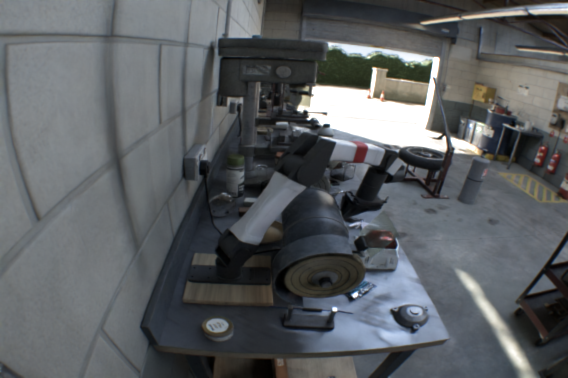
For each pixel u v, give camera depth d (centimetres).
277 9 532.8
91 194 38.3
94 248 38.7
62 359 24.7
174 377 68.1
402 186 355.5
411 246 239.9
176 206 84.7
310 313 69.8
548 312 140.0
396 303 73.6
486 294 181.7
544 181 419.3
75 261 33.2
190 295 70.2
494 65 540.5
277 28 555.5
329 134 171.3
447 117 669.6
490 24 542.1
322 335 63.1
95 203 39.5
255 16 308.7
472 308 169.6
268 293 73.7
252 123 127.4
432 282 197.1
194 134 101.3
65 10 22.9
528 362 117.3
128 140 49.6
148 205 62.3
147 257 60.9
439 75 608.5
